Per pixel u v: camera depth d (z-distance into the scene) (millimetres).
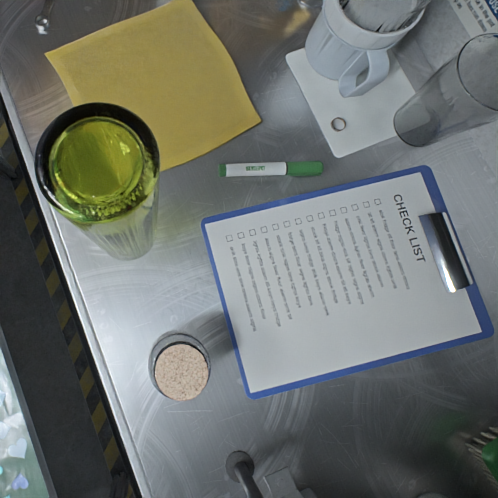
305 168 530
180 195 541
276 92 570
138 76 570
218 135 552
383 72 477
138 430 484
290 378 491
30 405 1384
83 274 520
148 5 597
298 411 488
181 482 473
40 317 1440
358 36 459
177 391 411
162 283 518
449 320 505
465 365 499
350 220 530
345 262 519
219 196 540
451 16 522
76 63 573
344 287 513
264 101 567
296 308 508
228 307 508
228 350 502
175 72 572
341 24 461
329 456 479
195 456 479
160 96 565
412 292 512
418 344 499
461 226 533
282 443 481
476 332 502
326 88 569
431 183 541
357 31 453
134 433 484
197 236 530
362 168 548
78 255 525
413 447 481
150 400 491
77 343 1422
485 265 523
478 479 474
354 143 553
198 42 580
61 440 1362
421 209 532
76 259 524
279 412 488
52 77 574
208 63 573
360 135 555
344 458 478
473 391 493
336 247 523
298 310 507
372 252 521
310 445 481
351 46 476
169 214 536
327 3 475
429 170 544
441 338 501
